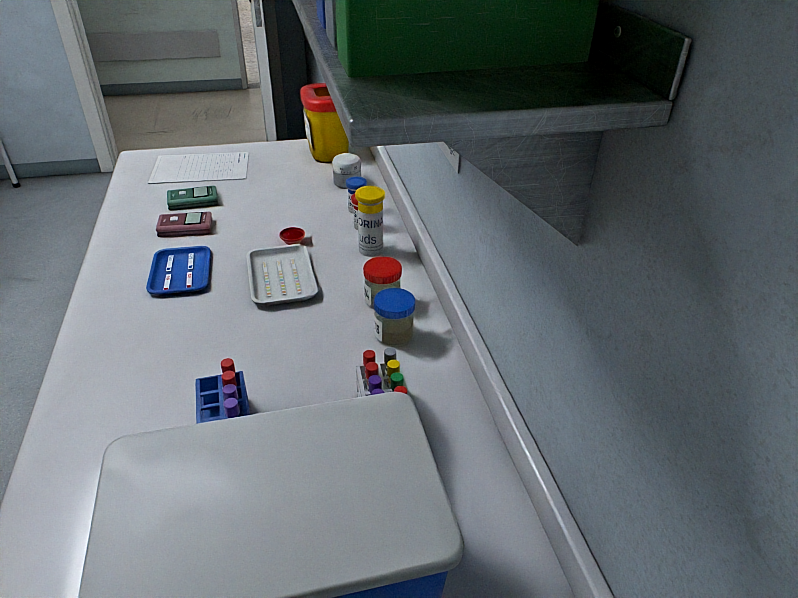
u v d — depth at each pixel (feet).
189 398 2.748
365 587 1.550
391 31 1.385
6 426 6.399
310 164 4.751
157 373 2.871
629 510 1.765
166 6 13.706
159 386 2.804
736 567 1.345
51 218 9.855
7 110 10.305
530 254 2.237
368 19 1.356
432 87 1.377
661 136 1.420
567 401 2.081
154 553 1.579
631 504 1.750
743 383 1.257
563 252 1.977
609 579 1.937
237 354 2.989
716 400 1.343
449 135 1.267
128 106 13.976
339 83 1.384
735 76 1.179
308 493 1.734
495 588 2.080
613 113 1.324
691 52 1.289
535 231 2.170
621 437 1.760
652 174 1.470
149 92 14.662
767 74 1.105
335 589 1.523
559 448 2.192
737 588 1.350
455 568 2.134
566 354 2.045
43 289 8.325
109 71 14.216
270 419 1.951
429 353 3.028
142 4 13.578
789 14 1.045
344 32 1.390
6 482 5.850
